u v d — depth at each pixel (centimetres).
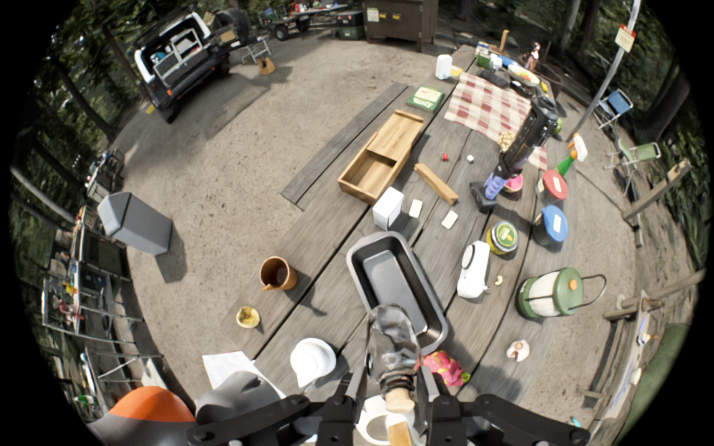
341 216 53.6
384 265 46.3
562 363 61.0
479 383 29.0
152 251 127.3
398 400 6.7
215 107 255.3
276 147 178.3
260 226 140.0
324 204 55.9
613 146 141.1
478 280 35.4
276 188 154.8
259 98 235.9
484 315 37.2
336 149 107.3
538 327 32.0
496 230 42.0
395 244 44.2
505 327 34.6
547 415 40.9
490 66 92.3
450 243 46.8
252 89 257.5
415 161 59.6
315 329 40.5
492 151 59.0
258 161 172.4
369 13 236.8
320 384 33.7
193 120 253.2
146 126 345.5
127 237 95.5
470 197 52.0
